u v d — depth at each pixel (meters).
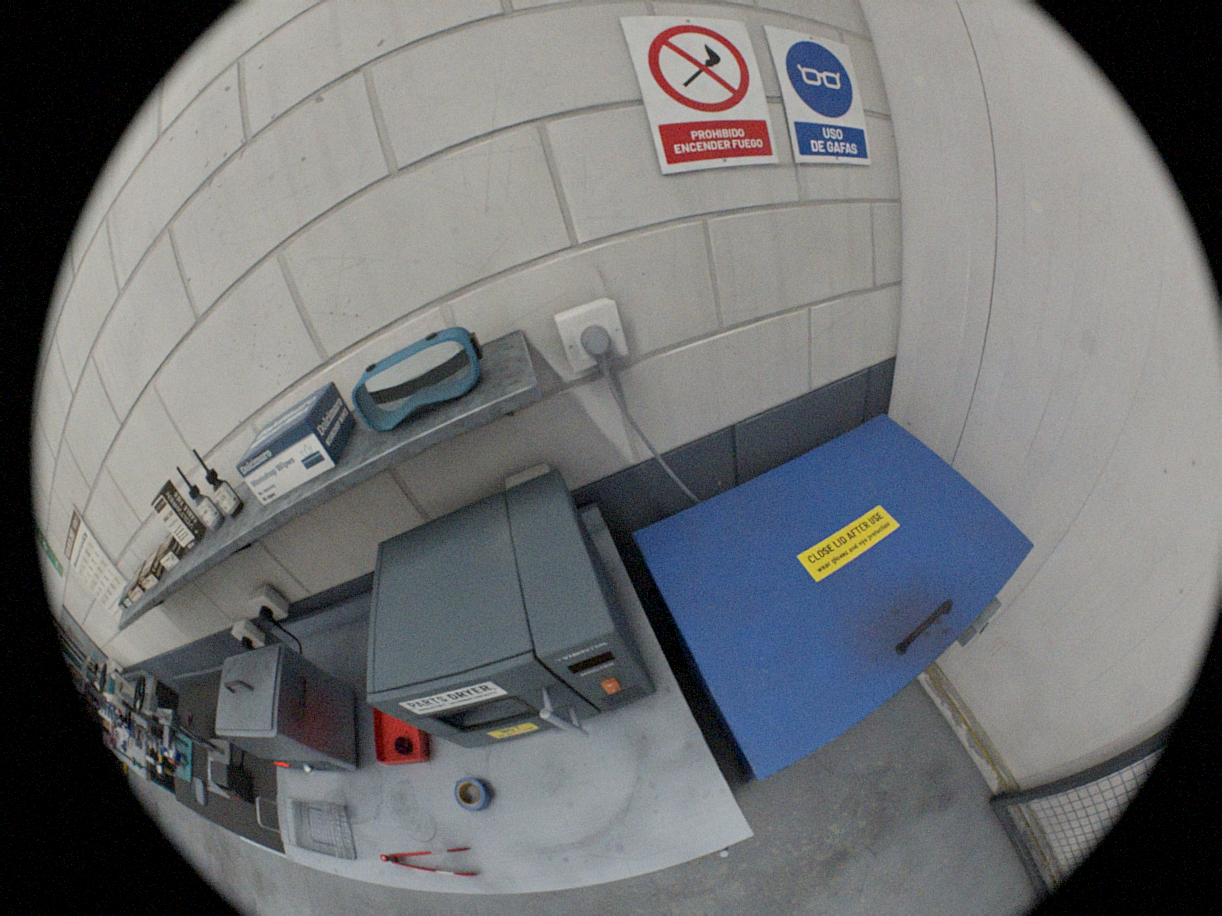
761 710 0.444
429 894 0.613
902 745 0.865
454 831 0.350
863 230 0.612
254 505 0.369
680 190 0.489
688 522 0.732
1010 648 0.607
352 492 0.569
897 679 0.409
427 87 0.286
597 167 0.437
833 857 0.634
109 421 0.209
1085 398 0.339
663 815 0.363
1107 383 0.278
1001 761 0.550
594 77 0.351
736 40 0.339
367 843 0.299
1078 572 0.393
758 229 0.560
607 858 0.318
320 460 0.361
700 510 0.747
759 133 0.452
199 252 0.239
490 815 0.378
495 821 0.370
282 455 0.337
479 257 0.459
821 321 0.706
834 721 0.399
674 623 0.651
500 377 0.418
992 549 0.489
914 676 0.401
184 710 0.475
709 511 0.740
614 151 0.429
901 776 0.776
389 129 0.303
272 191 0.268
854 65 0.383
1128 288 0.167
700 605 0.597
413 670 0.351
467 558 0.469
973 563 0.489
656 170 0.462
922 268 0.635
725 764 1.030
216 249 0.258
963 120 0.316
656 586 0.706
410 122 0.309
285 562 0.578
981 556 0.490
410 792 0.399
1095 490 0.344
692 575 0.644
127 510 0.298
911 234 0.615
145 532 0.350
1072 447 0.394
